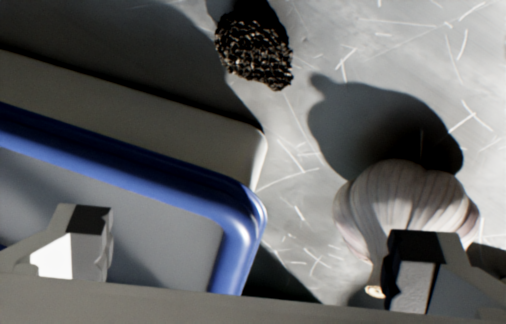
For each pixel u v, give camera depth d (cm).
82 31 37.3
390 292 18.4
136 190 34.5
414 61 30.4
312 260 43.2
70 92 38.3
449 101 31.1
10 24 39.2
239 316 14.9
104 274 20.4
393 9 29.0
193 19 33.7
